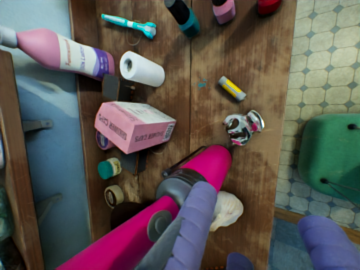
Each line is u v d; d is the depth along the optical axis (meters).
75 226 0.365
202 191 0.062
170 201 0.102
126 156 0.307
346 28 0.697
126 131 0.188
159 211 0.090
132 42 0.309
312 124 0.740
